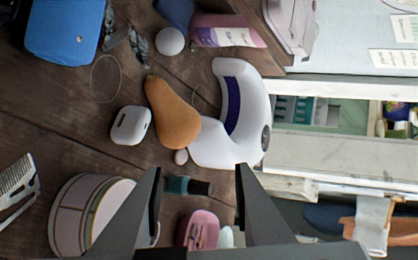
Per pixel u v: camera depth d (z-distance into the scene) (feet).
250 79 3.082
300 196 8.016
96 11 1.770
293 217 9.799
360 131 7.617
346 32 3.017
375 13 2.745
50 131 1.894
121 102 2.268
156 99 2.391
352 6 2.719
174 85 2.679
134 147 2.360
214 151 2.744
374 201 7.682
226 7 2.875
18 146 1.747
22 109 1.762
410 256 8.837
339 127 7.787
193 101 2.868
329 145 7.161
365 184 7.496
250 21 2.048
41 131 1.842
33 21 1.628
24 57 1.768
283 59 2.358
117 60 2.240
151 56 2.484
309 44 2.349
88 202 1.848
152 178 0.659
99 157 2.135
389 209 7.334
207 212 2.864
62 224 1.844
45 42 1.614
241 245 8.803
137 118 2.172
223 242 3.195
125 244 0.497
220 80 3.141
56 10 1.643
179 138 2.414
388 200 7.633
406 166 6.690
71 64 1.785
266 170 7.505
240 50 3.427
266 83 3.914
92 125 2.093
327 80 3.662
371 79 3.554
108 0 2.134
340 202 9.629
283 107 9.777
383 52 3.166
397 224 7.939
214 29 2.735
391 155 6.816
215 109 3.123
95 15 1.765
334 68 3.567
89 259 0.395
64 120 1.947
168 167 2.632
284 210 9.916
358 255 0.399
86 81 2.058
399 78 3.489
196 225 2.835
